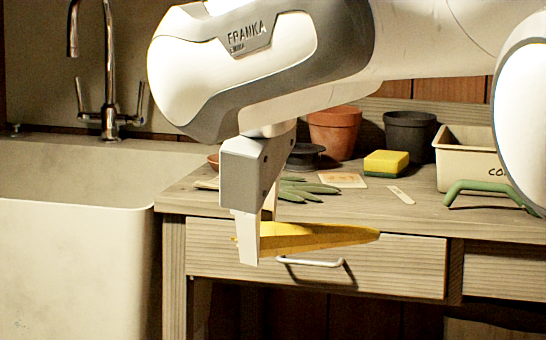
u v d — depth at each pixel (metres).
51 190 2.451
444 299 1.850
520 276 1.812
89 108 2.522
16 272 1.977
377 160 2.077
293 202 1.885
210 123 0.774
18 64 2.543
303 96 0.800
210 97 0.755
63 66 2.518
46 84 2.536
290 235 1.047
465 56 0.606
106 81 2.436
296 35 0.659
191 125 0.786
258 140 0.953
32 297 1.982
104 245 1.921
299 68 0.666
